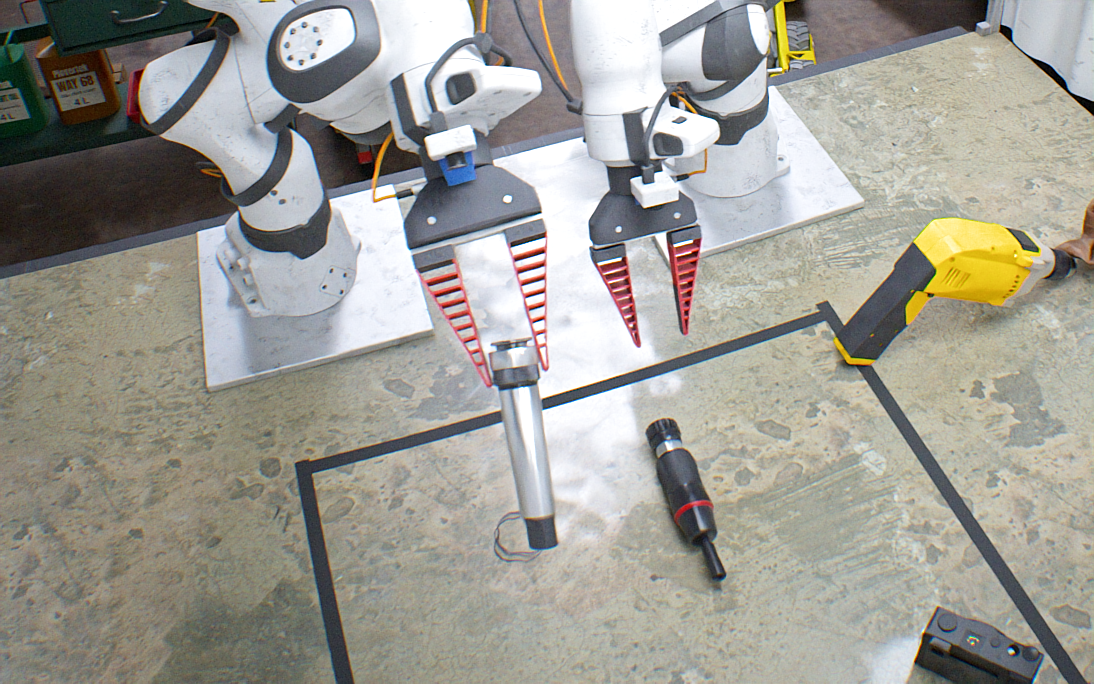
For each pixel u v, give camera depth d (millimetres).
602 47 1047
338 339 1347
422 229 845
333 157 2793
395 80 877
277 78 891
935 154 1636
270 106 1230
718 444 1219
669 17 1116
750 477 1178
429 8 892
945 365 1298
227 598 1046
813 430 1229
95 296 1422
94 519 1120
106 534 1104
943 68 1821
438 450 1219
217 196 2668
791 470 1184
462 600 1055
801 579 1066
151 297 1423
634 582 1072
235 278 1425
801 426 1235
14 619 1000
